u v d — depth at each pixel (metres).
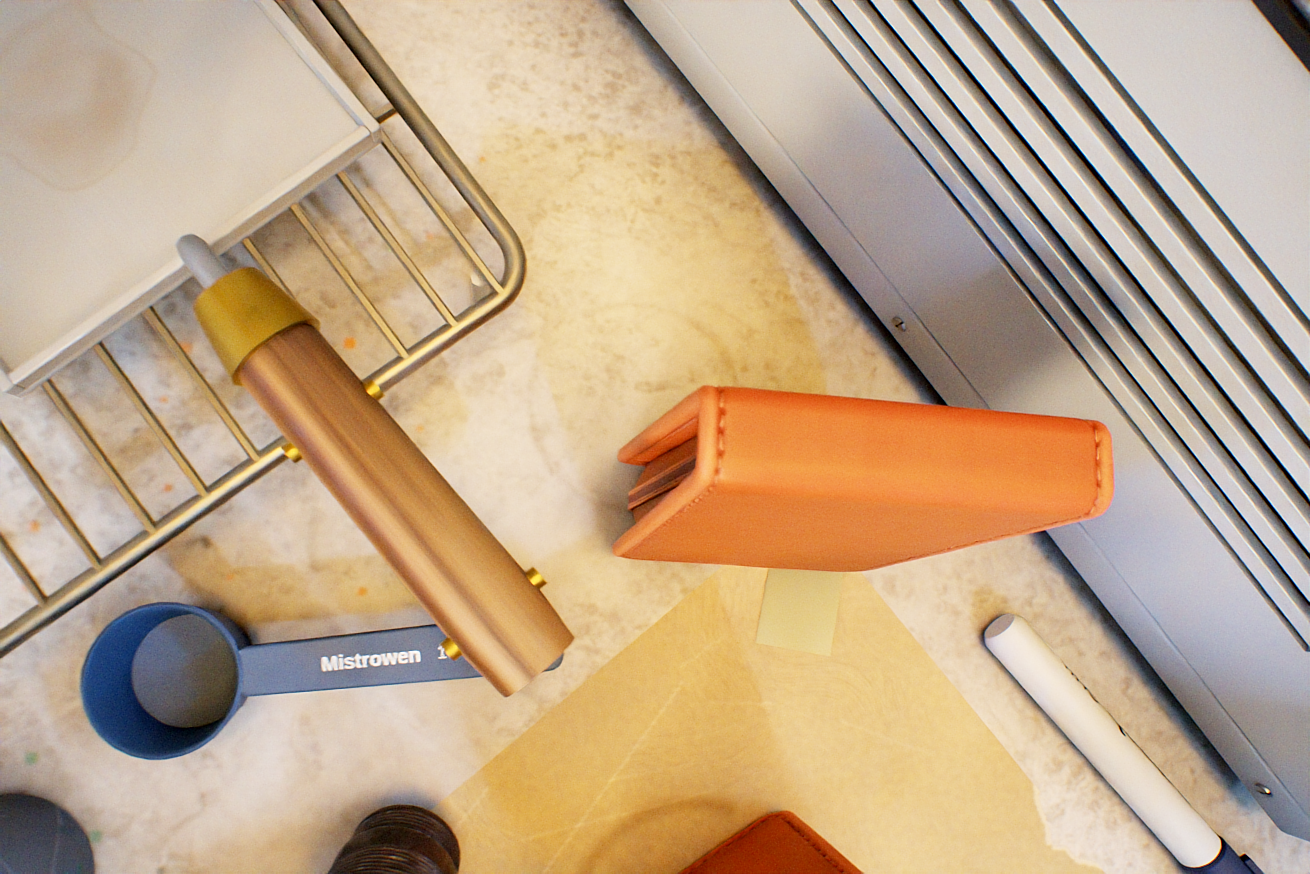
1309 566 0.186
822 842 0.222
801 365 0.272
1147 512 0.217
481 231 0.264
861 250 0.247
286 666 0.220
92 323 0.204
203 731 0.226
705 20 0.236
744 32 0.226
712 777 0.252
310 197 0.258
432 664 0.225
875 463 0.150
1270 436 0.171
